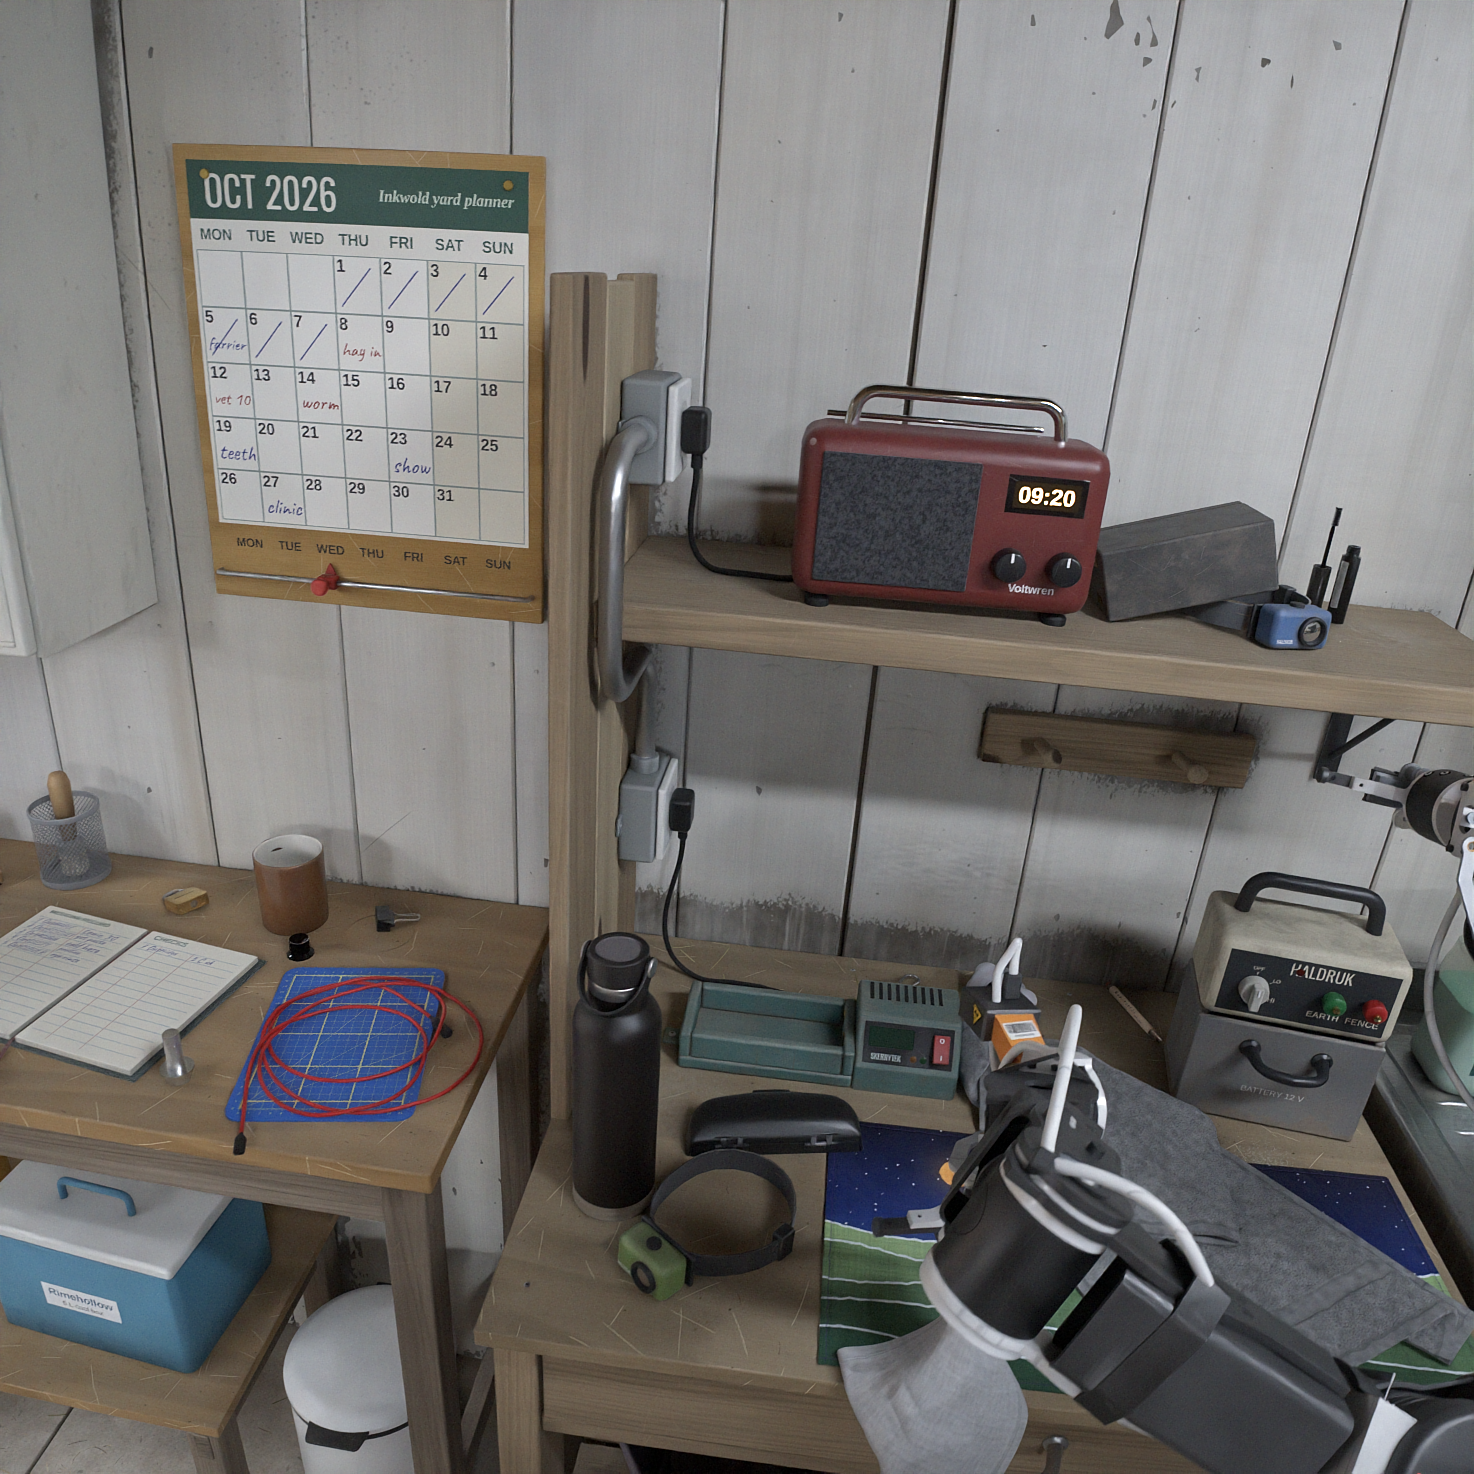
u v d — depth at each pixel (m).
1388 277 1.002
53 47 0.979
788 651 0.935
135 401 1.176
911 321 1.066
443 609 1.223
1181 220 1.004
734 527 1.164
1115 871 1.275
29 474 1.030
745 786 1.282
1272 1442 0.445
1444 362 1.025
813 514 0.926
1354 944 1.050
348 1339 1.385
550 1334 0.849
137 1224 1.319
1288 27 0.931
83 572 1.127
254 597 1.253
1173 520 1.007
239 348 1.130
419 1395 1.138
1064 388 1.074
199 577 1.251
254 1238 1.456
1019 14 0.952
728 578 1.034
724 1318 0.874
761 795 1.284
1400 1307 0.889
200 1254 1.329
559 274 0.762
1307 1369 0.459
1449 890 1.240
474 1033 1.144
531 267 1.071
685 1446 0.929
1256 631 0.962
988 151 0.999
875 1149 1.055
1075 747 1.197
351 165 1.049
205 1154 0.985
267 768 1.341
